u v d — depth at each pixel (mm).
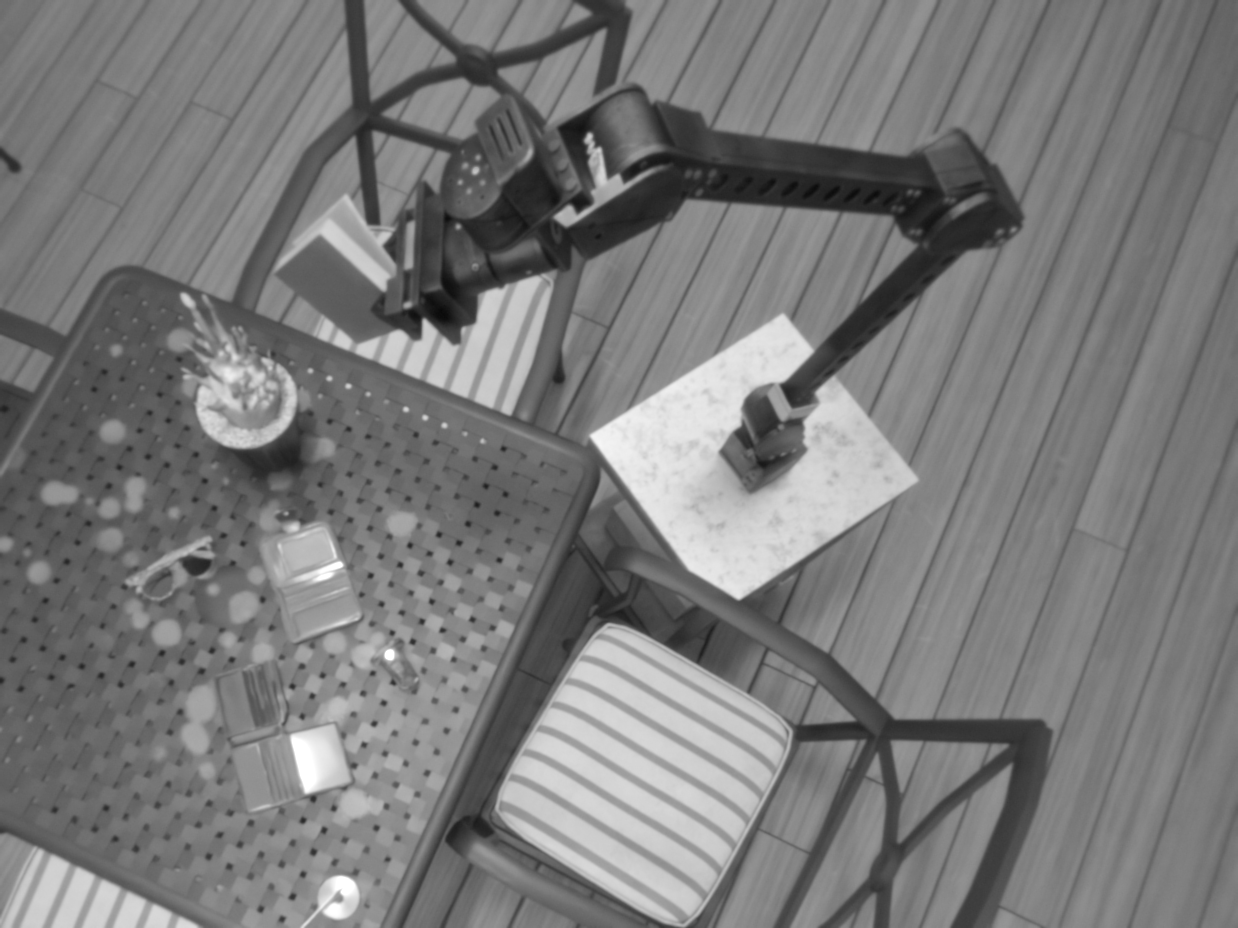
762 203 594
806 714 1759
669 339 1925
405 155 2031
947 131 662
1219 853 1686
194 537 1094
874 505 1207
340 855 1015
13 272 1996
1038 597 1792
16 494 1112
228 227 2006
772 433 1041
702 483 1219
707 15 2086
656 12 2092
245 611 1072
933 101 2027
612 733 1285
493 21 2098
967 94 2028
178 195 2024
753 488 1199
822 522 1204
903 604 1795
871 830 1710
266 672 1049
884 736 1088
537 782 1275
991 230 701
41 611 1081
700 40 2097
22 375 1944
